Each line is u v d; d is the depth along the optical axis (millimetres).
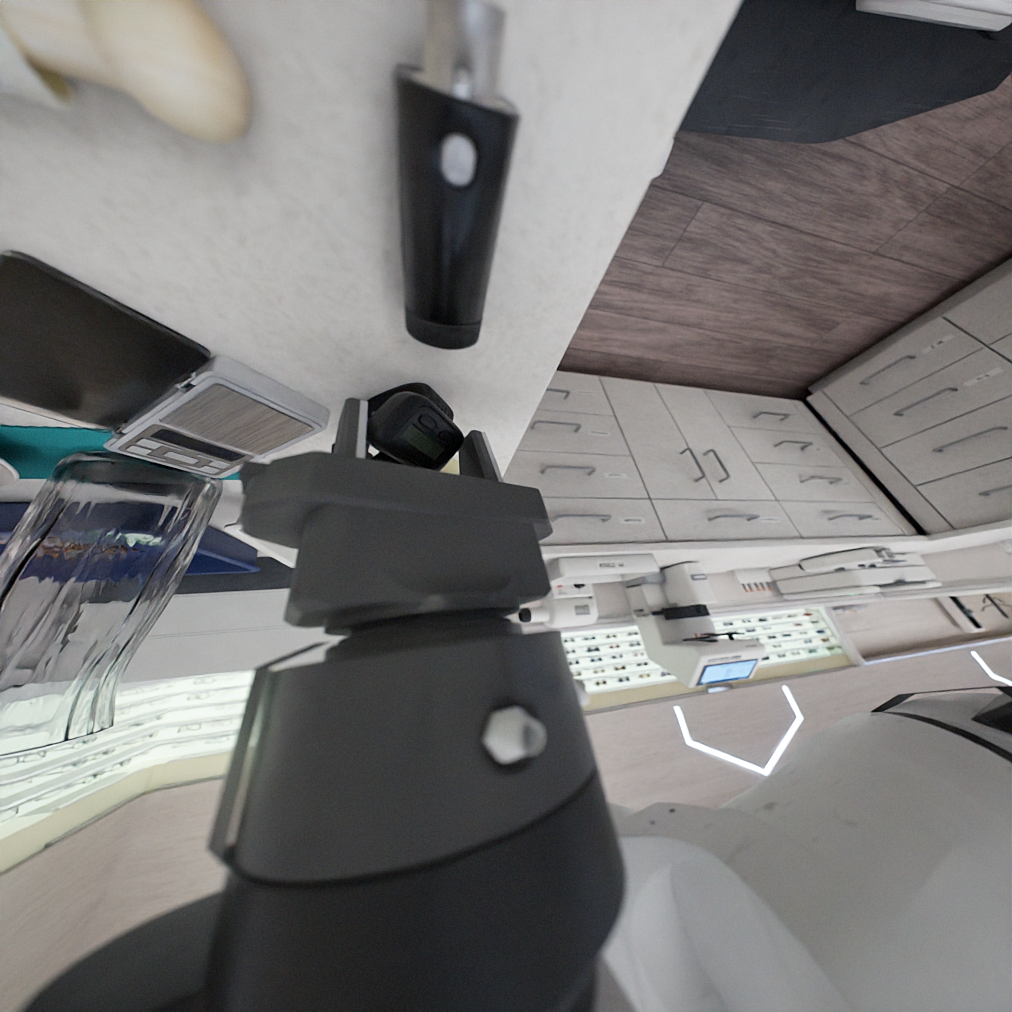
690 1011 93
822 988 72
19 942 1400
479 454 171
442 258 98
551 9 73
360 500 103
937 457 999
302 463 102
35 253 108
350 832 55
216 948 56
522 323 150
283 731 68
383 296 132
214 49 66
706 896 98
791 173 692
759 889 85
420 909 51
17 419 180
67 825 1622
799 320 1060
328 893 52
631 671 3308
